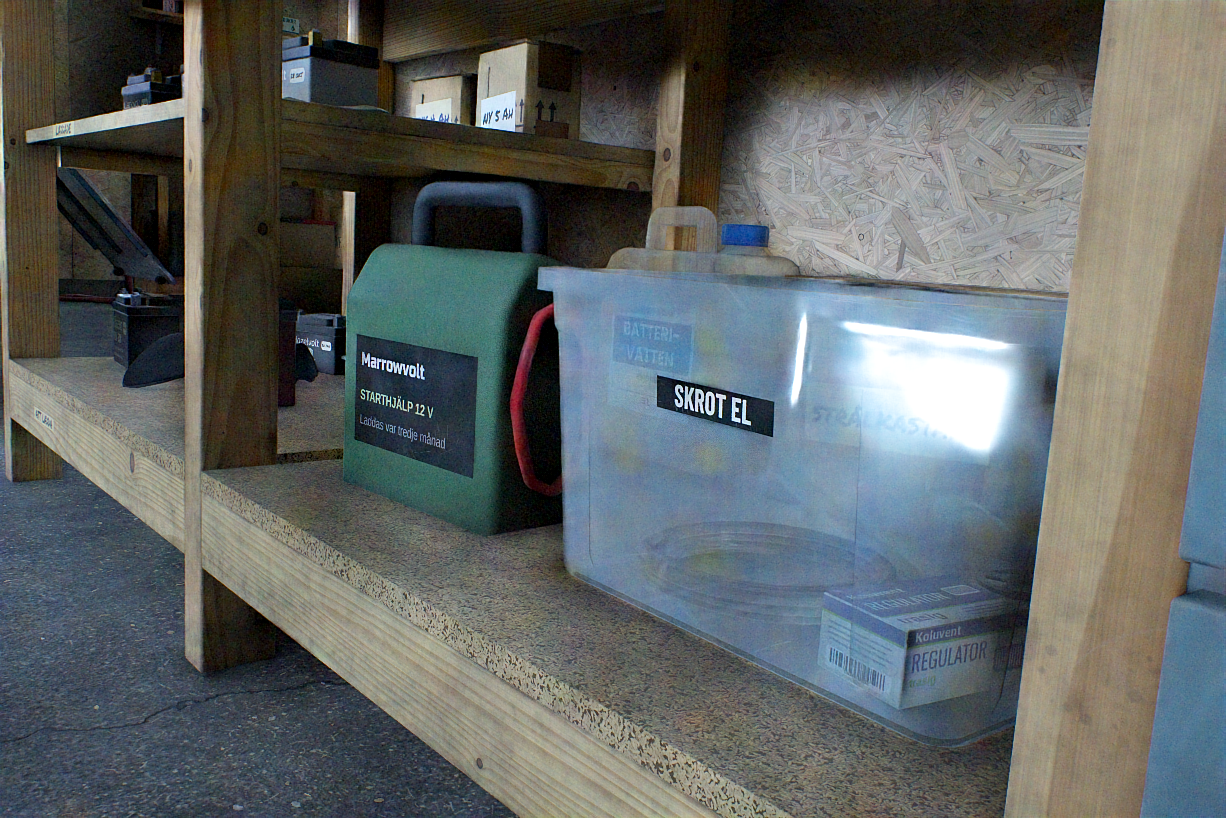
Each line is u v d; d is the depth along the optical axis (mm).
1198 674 275
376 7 1828
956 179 1032
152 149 1493
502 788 572
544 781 541
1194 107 286
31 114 1522
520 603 634
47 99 1531
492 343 751
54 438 1348
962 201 1028
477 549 739
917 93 1061
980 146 1011
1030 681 331
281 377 1267
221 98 886
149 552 1291
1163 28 291
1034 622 329
